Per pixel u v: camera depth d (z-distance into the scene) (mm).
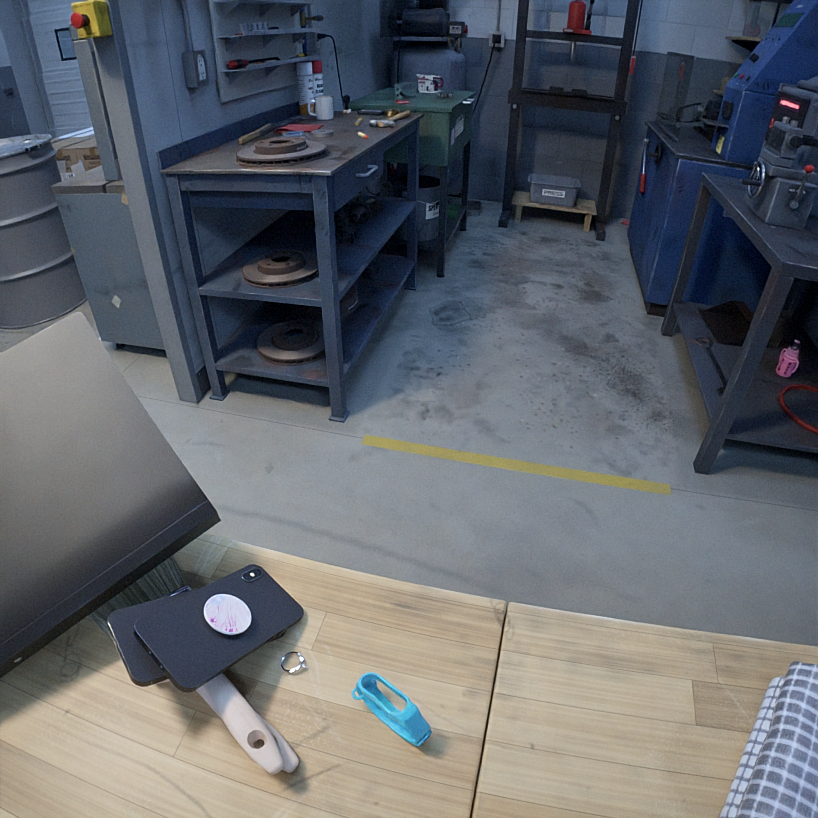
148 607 412
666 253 2382
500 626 467
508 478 1721
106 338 2256
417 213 2550
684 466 1756
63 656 423
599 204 3506
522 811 341
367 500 1645
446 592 496
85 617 456
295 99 2305
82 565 416
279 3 1839
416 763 370
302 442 1848
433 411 1988
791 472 1723
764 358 1987
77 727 376
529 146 3713
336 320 1705
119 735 374
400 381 2133
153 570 475
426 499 1650
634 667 429
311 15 2218
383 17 2940
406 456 1800
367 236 2105
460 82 3194
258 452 1804
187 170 1481
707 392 1796
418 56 3026
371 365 2219
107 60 1275
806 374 1902
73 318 536
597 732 386
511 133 3370
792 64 1772
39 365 502
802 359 1990
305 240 2077
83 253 1997
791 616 1281
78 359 513
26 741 362
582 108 3143
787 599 1323
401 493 1669
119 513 444
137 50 1323
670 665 428
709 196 2027
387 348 2321
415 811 342
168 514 454
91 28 1177
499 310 2605
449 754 376
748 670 419
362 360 2247
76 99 4477
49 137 2313
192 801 340
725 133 2076
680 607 1326
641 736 381
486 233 3453
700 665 426
